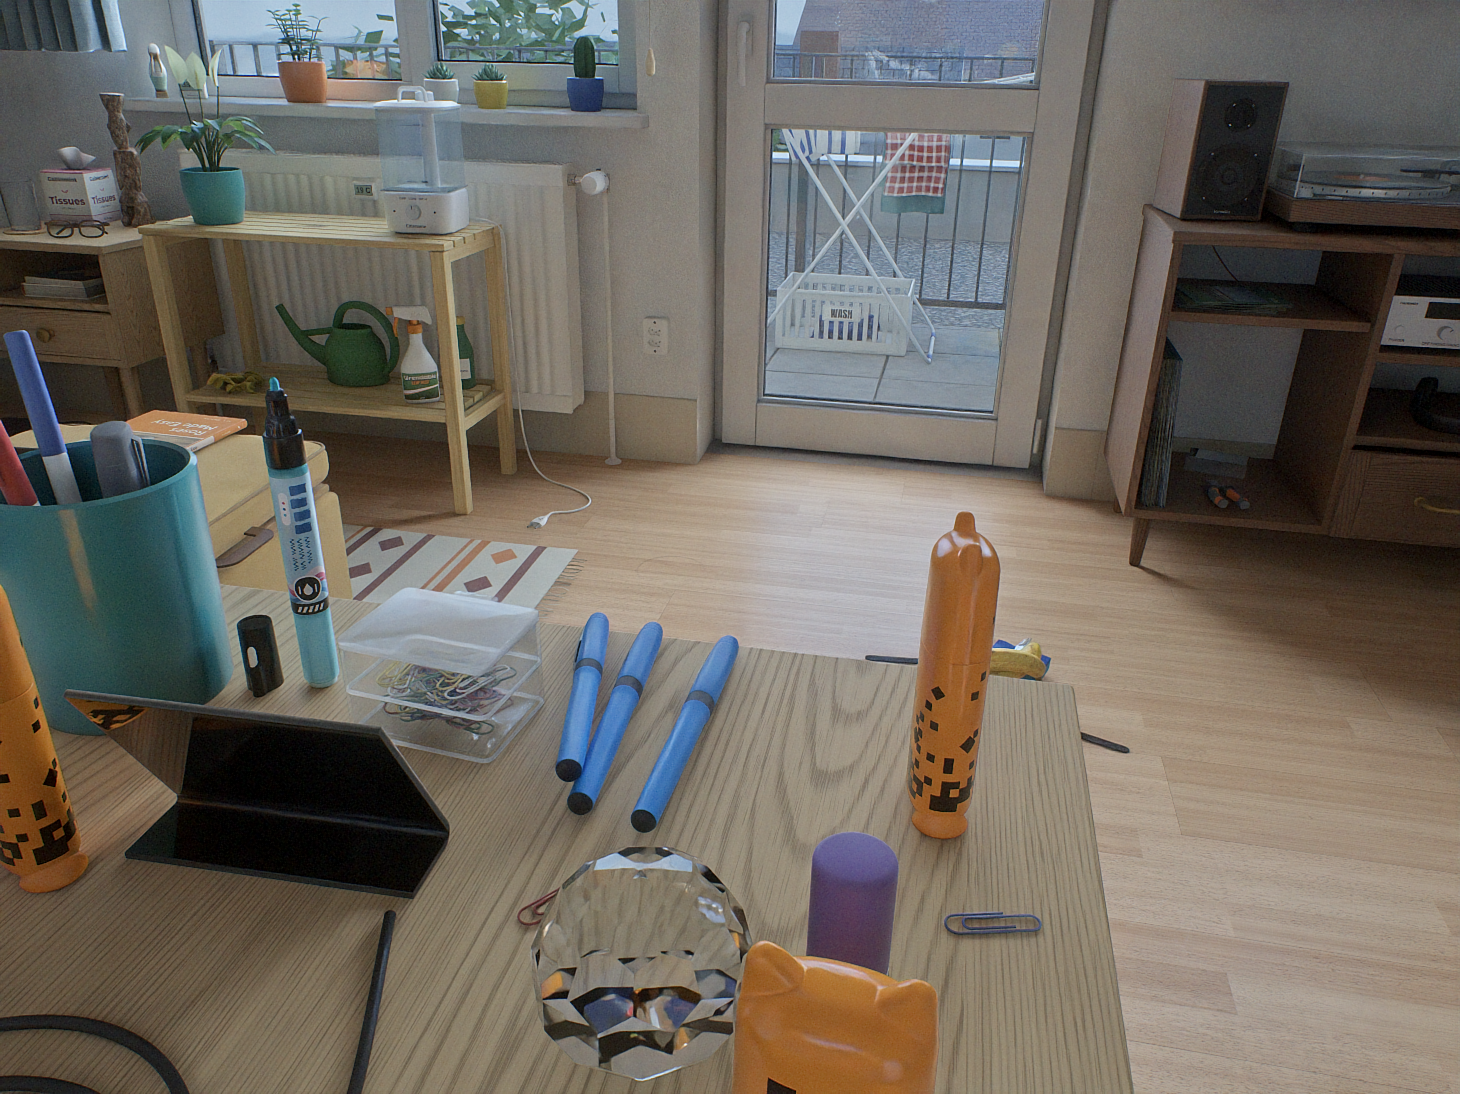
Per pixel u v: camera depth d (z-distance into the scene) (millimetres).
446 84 2666
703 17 2476
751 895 361
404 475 2765
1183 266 2450
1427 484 2097
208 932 342
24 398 434
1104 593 2226
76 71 2793
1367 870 1475
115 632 418
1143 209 2375
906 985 183
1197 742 1745
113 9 2542
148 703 333
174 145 2821
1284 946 1346
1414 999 1273
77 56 2776
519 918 348
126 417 2967
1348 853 1506
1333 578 2311
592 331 2798
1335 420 2172
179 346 2521
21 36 2540
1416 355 2046
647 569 2289
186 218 2528
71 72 2797
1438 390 2449
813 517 2563
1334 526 2165
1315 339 2342
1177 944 1345
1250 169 2086
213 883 362
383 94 2862
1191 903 1411
